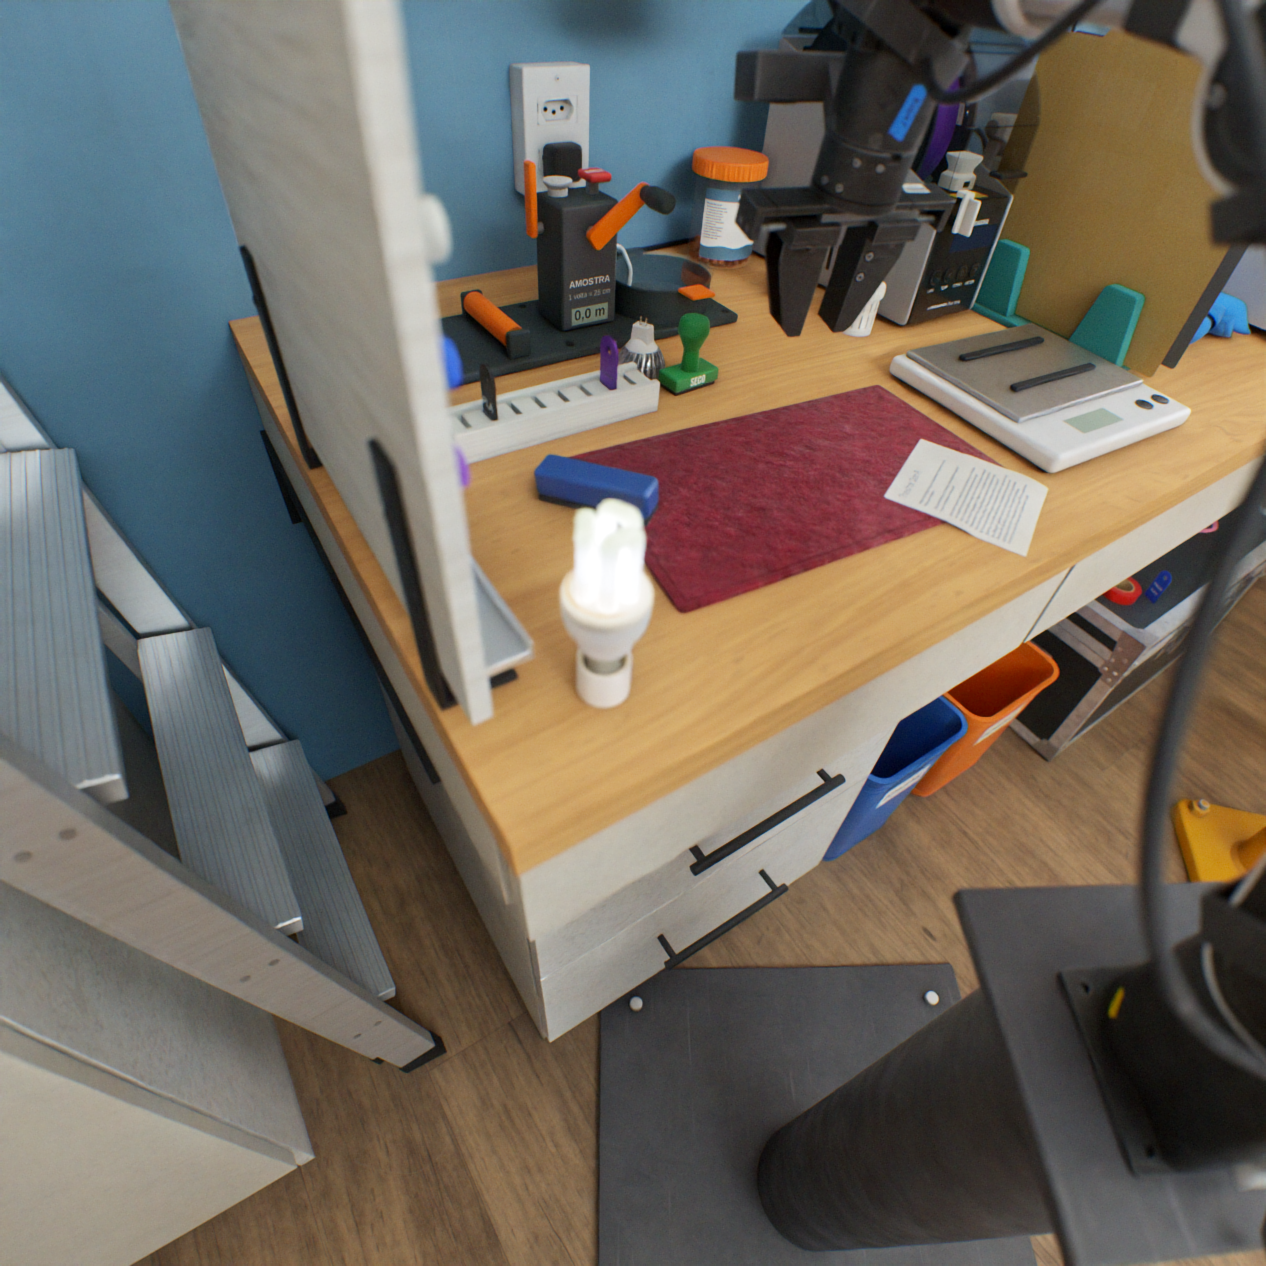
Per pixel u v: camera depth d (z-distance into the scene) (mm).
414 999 973
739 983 1001
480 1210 812
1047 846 1189
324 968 622
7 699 401
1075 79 649
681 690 386
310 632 985
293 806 905
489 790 337
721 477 523
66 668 428
